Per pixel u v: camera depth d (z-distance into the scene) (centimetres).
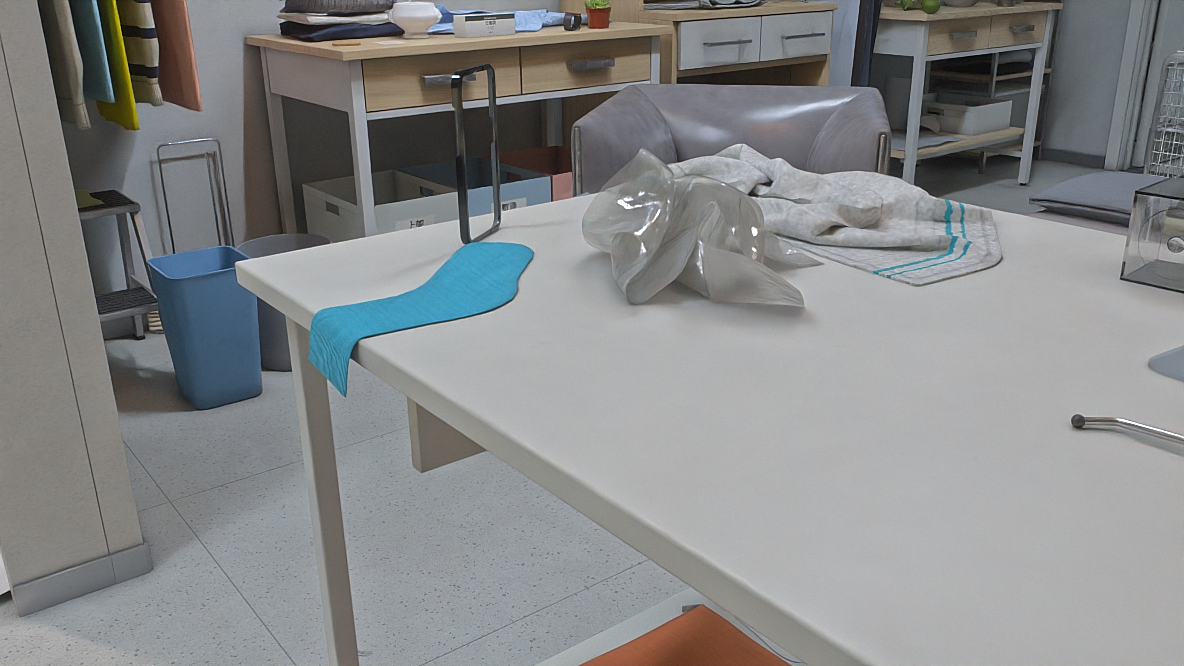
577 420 61.8
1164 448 57.3
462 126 93.3
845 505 52.0
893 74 503.1
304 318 82.9
